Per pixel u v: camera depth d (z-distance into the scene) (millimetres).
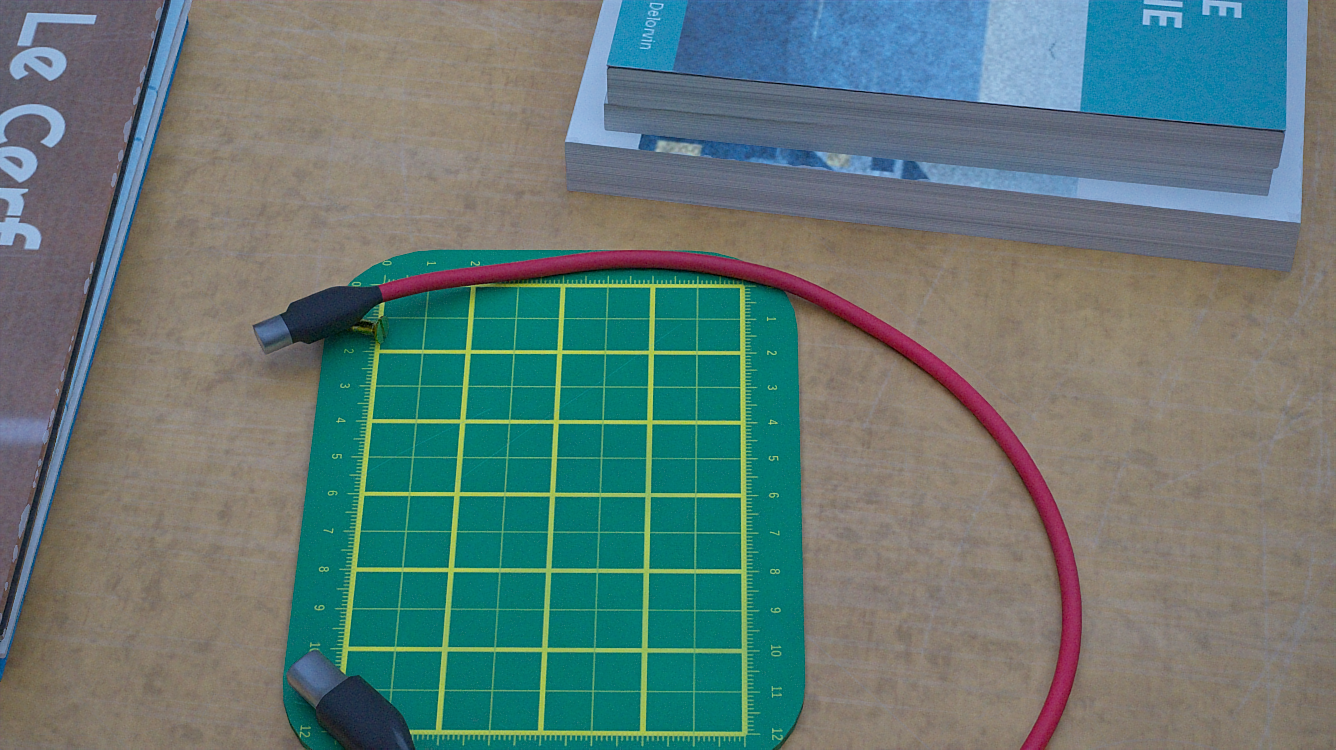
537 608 751
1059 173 829
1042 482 774
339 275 833
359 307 803
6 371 775
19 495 747
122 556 767
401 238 843
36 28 865
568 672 737
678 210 850
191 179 860
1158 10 839
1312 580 759
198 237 844
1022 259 836
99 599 757
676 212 849
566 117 876
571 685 735
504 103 880
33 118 839
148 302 827
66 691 738
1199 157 817
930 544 767
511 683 735
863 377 806
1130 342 814
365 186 857
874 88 817
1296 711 731
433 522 770
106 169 825
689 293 824
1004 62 824
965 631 748
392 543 765
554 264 825
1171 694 735
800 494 775
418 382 802
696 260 826
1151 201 823
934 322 820
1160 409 798
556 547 764
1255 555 764
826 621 751
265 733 729
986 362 810
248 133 872
